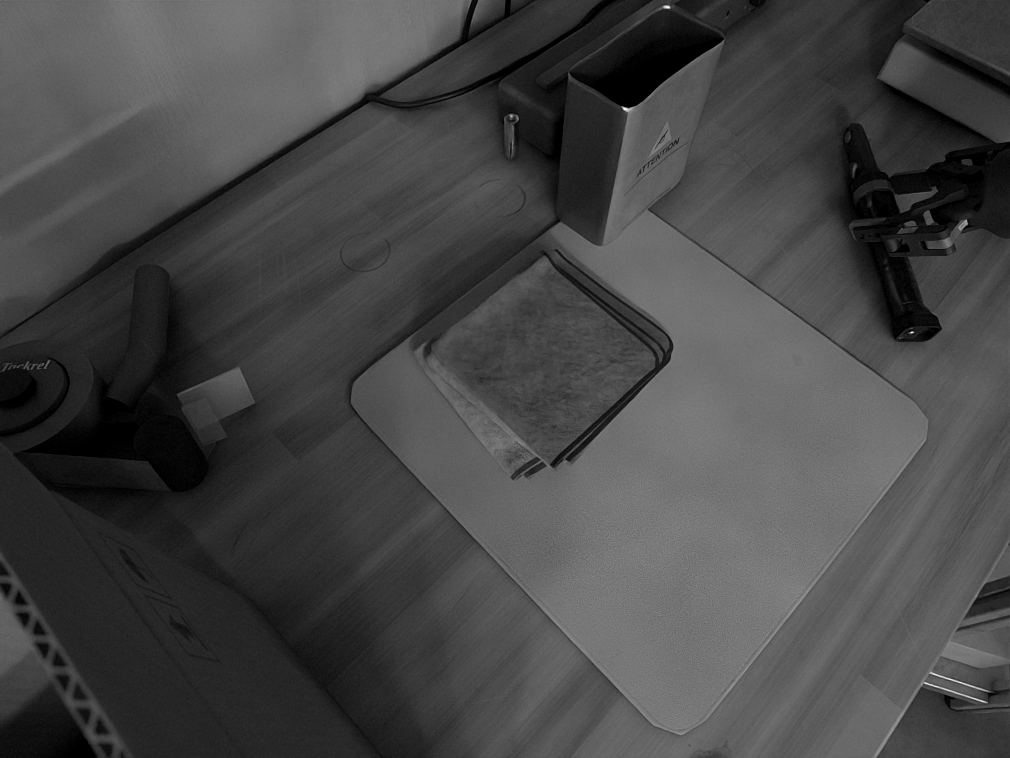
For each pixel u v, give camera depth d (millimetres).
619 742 444
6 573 124
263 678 326
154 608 265
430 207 677
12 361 517
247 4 599
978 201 540
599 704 456
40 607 124
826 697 456
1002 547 505
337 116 764
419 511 523
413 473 535
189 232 663
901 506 522
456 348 560
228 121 664
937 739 1221
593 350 560
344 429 558
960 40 676
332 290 627
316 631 480
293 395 573
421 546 510
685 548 504
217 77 624
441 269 638
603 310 583
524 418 530
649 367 554
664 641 472
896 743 1219
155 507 525
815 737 444
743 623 477
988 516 517
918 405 565
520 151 715
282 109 702
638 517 516
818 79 772
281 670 379
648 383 573
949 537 509
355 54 726
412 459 541
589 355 558
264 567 502
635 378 547
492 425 546
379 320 610
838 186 689
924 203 574
